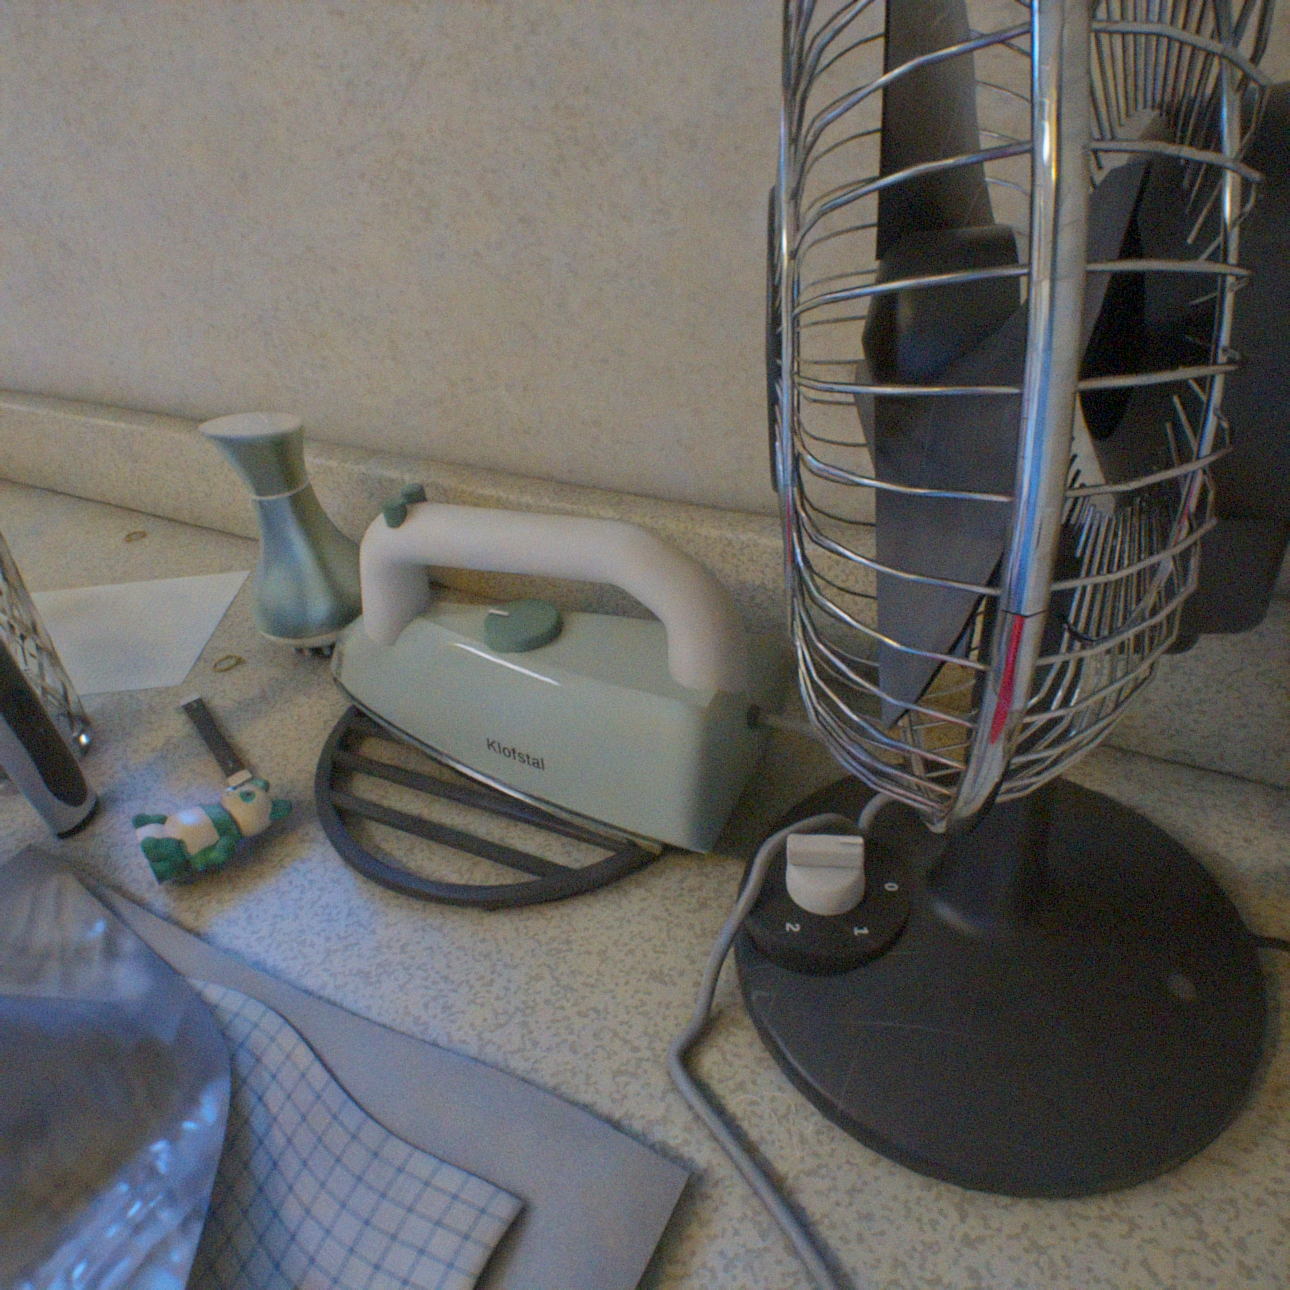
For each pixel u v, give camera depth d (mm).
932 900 382
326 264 621
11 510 909
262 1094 373
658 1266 323
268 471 579
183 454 777
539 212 520
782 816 462
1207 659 440
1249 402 206
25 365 885
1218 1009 352
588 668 453
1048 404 136
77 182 700
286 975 438
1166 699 462
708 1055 382
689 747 417
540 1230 324
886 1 210
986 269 139
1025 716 180
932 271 234
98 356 815
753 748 463
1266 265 196
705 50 430
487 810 497
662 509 572
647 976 415
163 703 623
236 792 494
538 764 467
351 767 536
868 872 401
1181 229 210
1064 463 140
